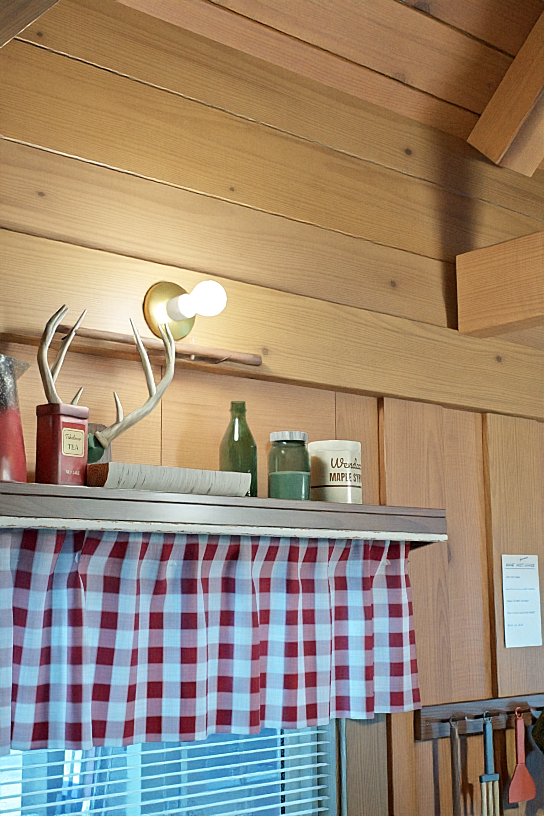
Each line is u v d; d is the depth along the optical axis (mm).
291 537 2061
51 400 1813
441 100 2621
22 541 1724
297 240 2309
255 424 2193
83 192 1975
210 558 1953
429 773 2364
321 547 2106
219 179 2190
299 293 2293
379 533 2110
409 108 2584
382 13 2381
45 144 1936
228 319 2119
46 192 1925
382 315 2407
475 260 2552
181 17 2163
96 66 2033
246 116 2260
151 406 1935
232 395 2164
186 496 1827
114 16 2072
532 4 2567
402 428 2448
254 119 2273
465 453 2607
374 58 2445
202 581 1946
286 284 2272
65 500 1678
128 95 2069
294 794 2265
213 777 5798
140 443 2008
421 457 2477
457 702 2429
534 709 2594
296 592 2055
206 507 1852
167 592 1901
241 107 2254
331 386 2291
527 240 2444
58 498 1671
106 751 4750
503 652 2576
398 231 2523
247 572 1976
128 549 1829
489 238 2745
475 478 2620
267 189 2272
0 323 1801
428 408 2514
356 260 2419
